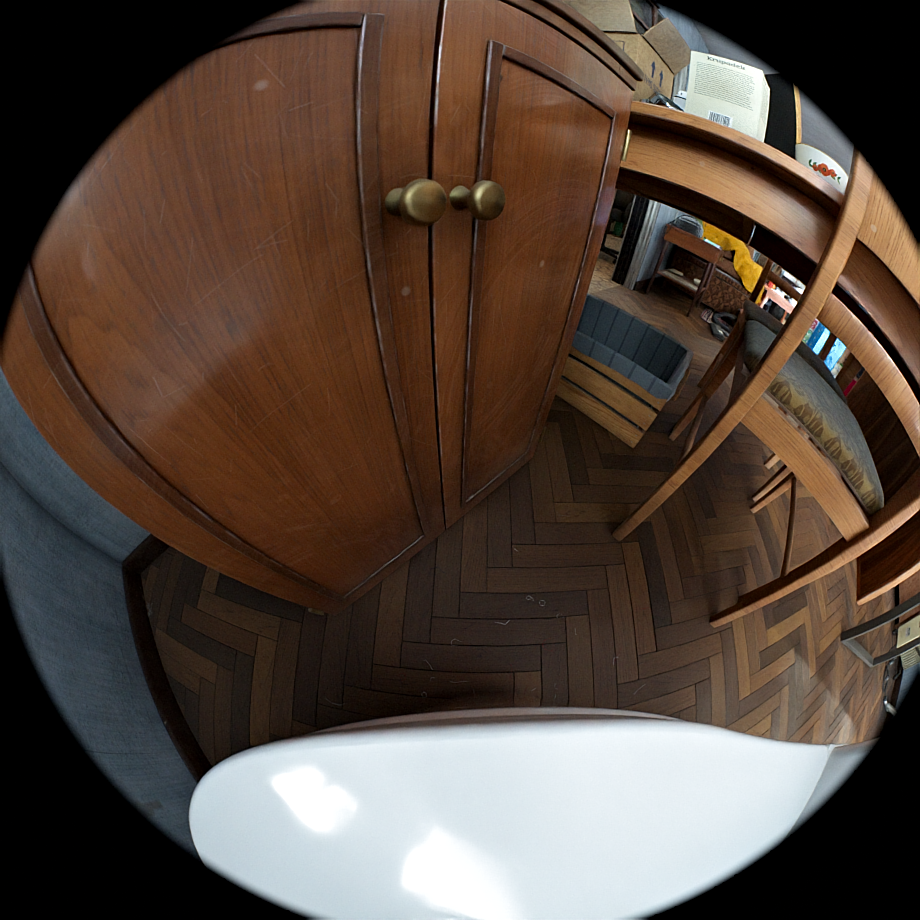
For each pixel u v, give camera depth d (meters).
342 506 0.265
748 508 0.658
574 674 0.426
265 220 0.080
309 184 0.081
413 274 0.163
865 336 0.089
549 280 0.267
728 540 0.594
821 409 0.220
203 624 0.386
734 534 0.605
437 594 0.511
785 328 0.192
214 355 0.103
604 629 0.478
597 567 0.557
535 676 0.425
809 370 0.317
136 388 0.073
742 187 0.148
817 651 0.331
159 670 0.262
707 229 1.388
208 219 0.058
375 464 0.265
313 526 0.249
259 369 0.129
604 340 0.939
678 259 1.746
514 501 0.644
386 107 0.067
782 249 0.370
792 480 0.483
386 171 0.100
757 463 0.779
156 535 0.114
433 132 0.093
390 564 0.440
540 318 0.305
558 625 0.485
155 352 0.074
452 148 0.107
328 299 0.135
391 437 0.258
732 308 1.624
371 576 0.419
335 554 0.308
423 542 0.496
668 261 1.923
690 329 1.433
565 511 0.636
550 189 0.175
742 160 0.117
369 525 0.326
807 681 0.283
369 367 0.190
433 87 0.067
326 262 0.119
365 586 0.434
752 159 0.100
